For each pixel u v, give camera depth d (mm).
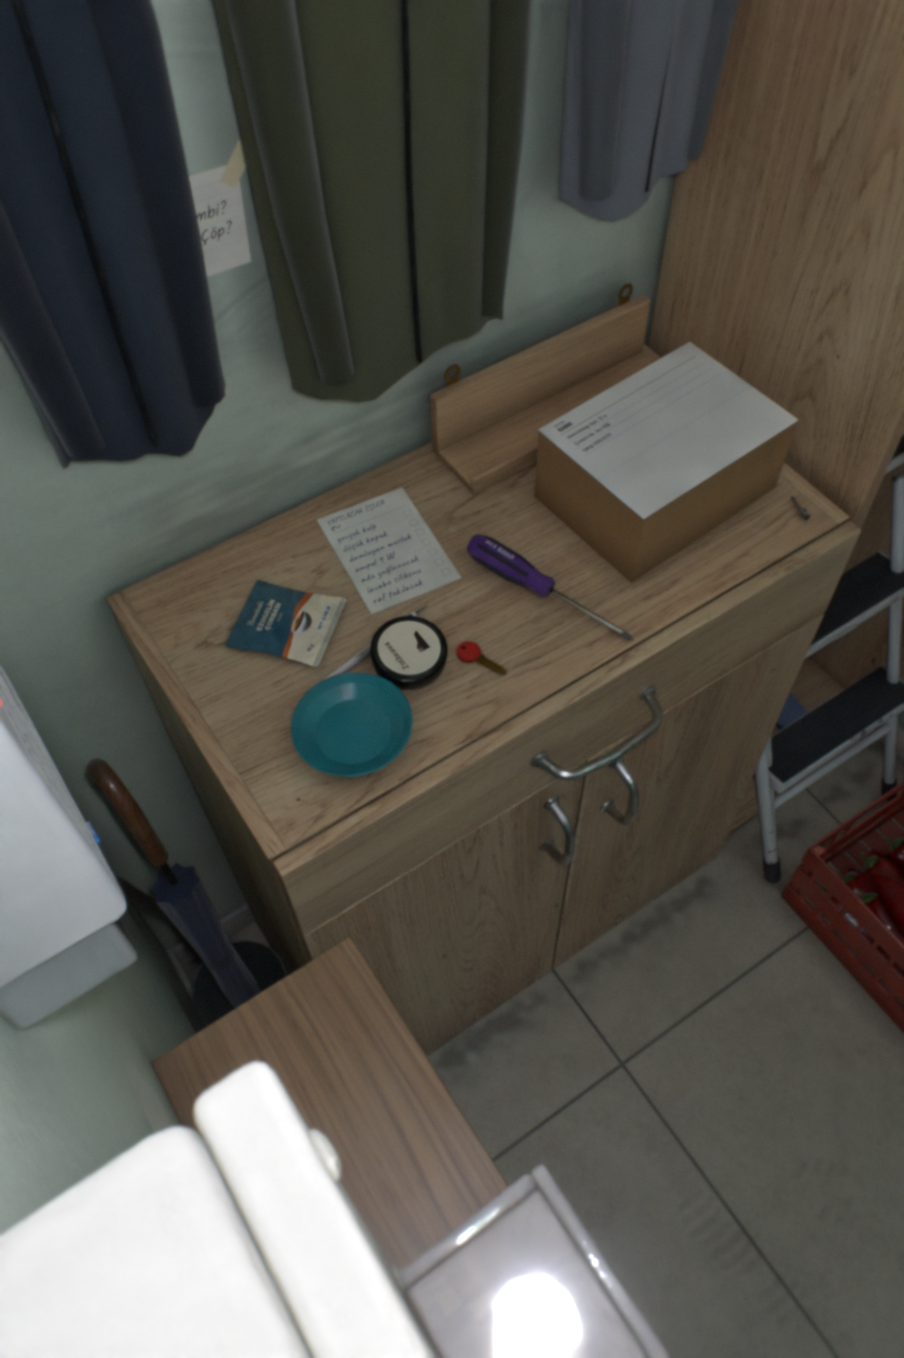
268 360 1049
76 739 1284
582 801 1276
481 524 1185
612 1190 1653
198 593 1137
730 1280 1585
